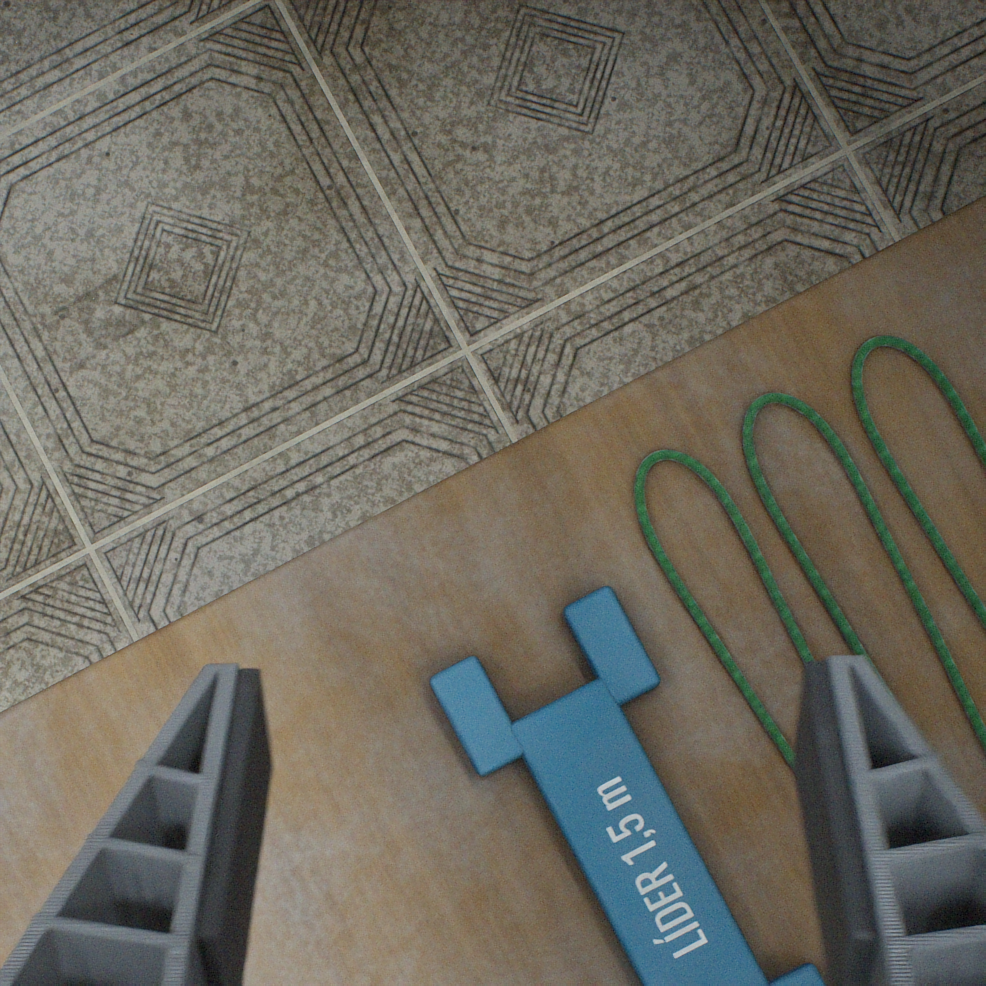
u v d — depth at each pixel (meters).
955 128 1.412
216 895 0.146
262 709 0.167
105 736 0.548
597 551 0.542
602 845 0.528
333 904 0.540
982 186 1.407
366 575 0.546
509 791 0.539
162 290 1.445
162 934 0.142
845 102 1.419
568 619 0.534
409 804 0.540
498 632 0.542
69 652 1.428
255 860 0.162
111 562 1.431
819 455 0.540
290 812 0.542
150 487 1.434
